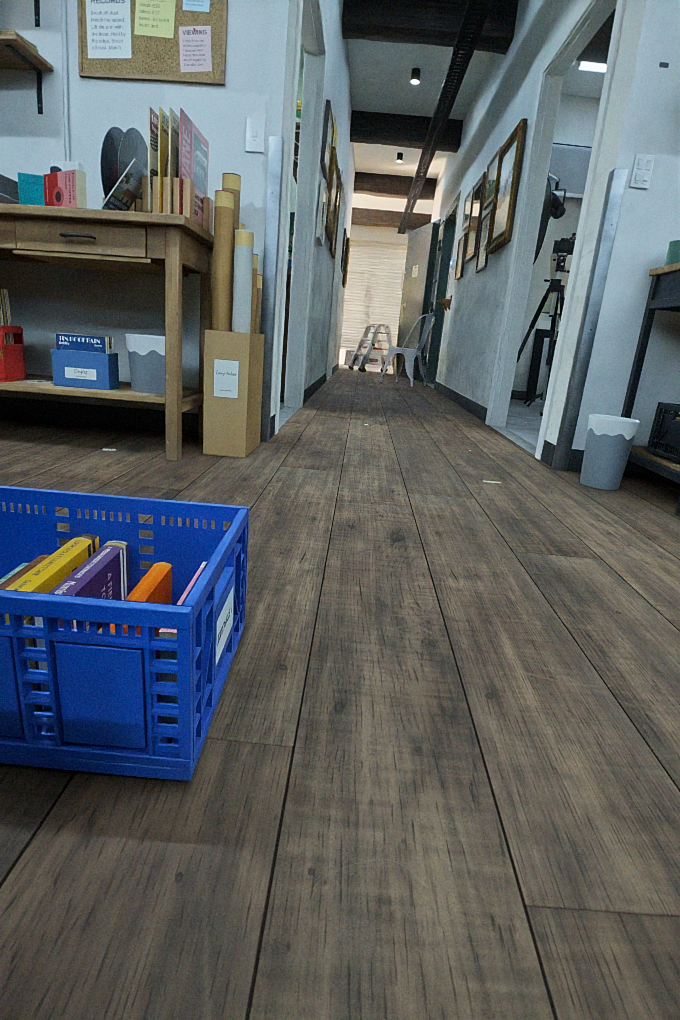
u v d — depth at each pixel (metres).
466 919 0.446
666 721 0.726
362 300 11.656
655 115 1.937
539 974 0.407
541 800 0.578
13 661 0.516
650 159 1.974
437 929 0.436
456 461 2.333
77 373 1.910
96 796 0.533
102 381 1.915
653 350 2.187
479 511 1.628
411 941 0.425
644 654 0.895
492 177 4.111
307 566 1.128
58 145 2.054
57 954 0.391
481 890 0.473
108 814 0.515
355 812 0.544
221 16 1.896
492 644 0.888
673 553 1.409
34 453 1.838
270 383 2.302
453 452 2.533
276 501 1.548
